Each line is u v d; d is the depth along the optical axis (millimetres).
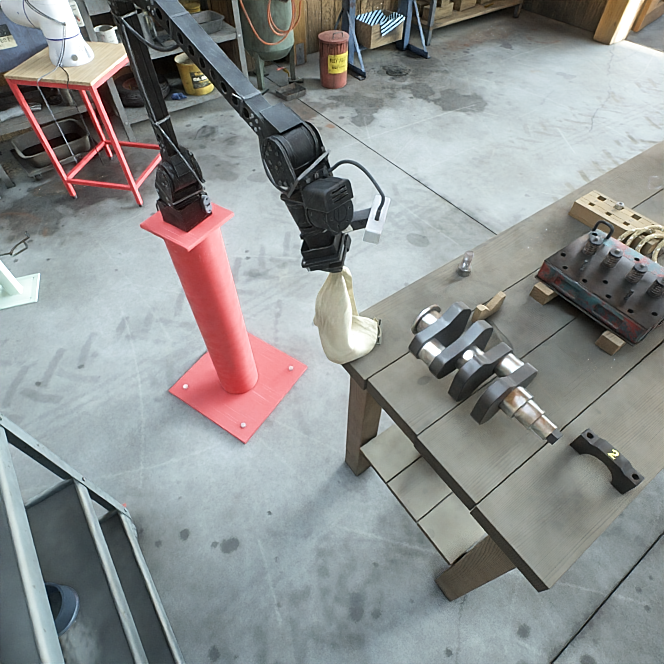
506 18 4474
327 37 3243
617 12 3841
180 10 663
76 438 1654
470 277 1057
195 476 1560
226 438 1649
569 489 742
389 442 1327
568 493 738
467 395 807
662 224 1176
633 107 3259
